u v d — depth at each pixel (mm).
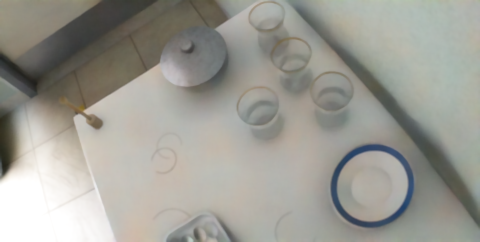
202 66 526
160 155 543
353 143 448
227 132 527
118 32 1789
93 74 1692
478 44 236
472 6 224
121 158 562
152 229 476
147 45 1674
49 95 1717
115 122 607
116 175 547
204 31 565
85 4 1630
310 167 452
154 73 637
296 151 473
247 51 595
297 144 478
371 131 446
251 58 585
